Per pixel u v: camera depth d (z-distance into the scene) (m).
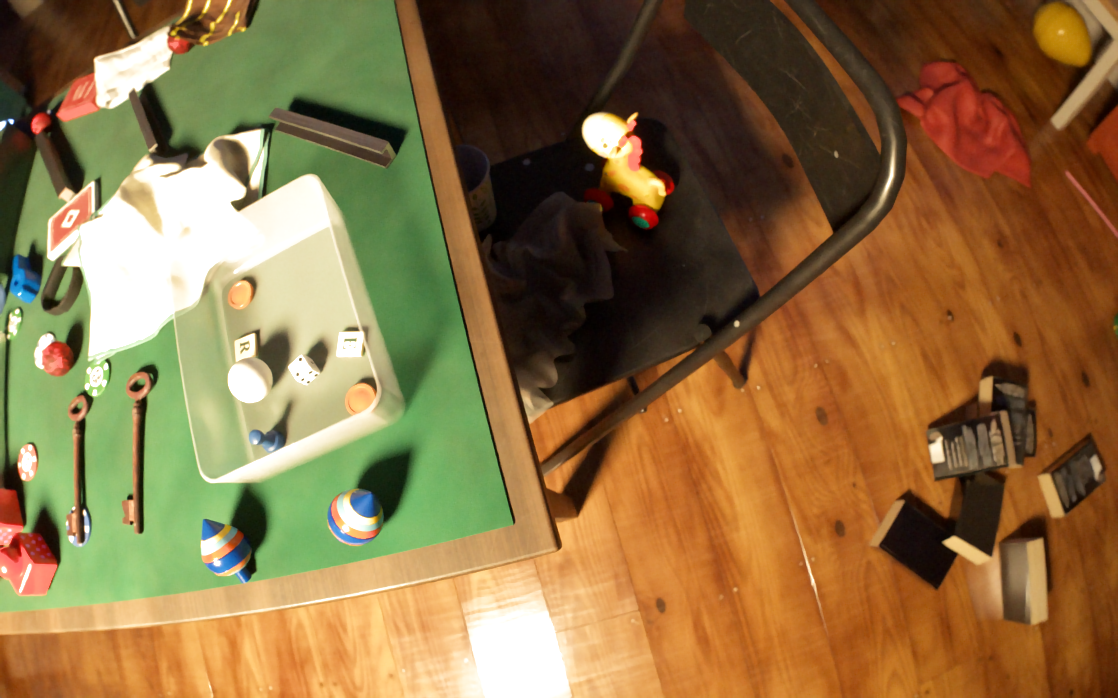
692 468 1.055
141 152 0.531
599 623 0.992
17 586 0.354
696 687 0.926
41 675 1.089
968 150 1.160
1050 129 1.147
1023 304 1.031
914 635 0.879
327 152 0.476
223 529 0.353
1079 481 0.851
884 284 1.102
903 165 0.372
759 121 1.267
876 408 1.029
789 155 1.227
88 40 1.996
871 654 0.886
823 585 0.946
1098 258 1.021
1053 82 1.191
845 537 0.966
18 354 0.479
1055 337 0.993
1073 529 0.861
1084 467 0.857
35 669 1.097
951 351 1.034
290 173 0.476
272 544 0.375
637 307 0.690
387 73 0.496
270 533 0.378
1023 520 0.897
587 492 1.071
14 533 0.371
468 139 1.365
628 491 1.060
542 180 0.764
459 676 0.993
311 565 0.367
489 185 0.679
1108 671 0.727
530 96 1.381
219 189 0.457
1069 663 0.768
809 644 0.916
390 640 1.032
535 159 0.777
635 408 0.765
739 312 0.669
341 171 0.466
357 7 0.540
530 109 1.368
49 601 0.385
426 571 0.358
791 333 1.103
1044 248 1.058
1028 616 0.759
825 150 0.476
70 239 0.504
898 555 0.897
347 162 0.468
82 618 0.378
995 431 0.832
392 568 0.361
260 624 1.073
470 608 1.033
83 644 1.105
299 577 0.367
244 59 0.547
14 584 0.355
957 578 0.895
